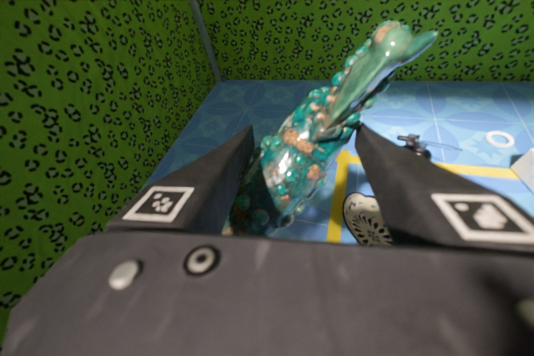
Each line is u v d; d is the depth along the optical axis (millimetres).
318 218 510
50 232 453
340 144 140
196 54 814
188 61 778
